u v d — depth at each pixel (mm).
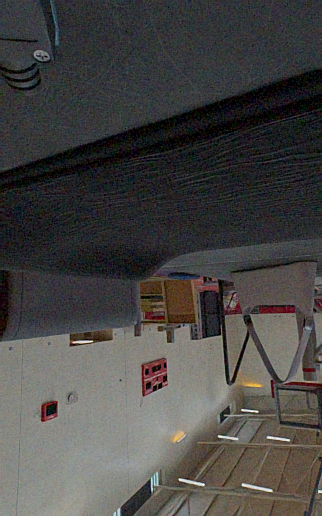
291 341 32018
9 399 10561
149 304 7924
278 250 658
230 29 127
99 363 14635
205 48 135
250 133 193
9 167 243
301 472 19156
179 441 19687
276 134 194
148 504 16423
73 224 374
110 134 201
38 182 261
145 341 18245
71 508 12180
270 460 21149
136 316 1710
